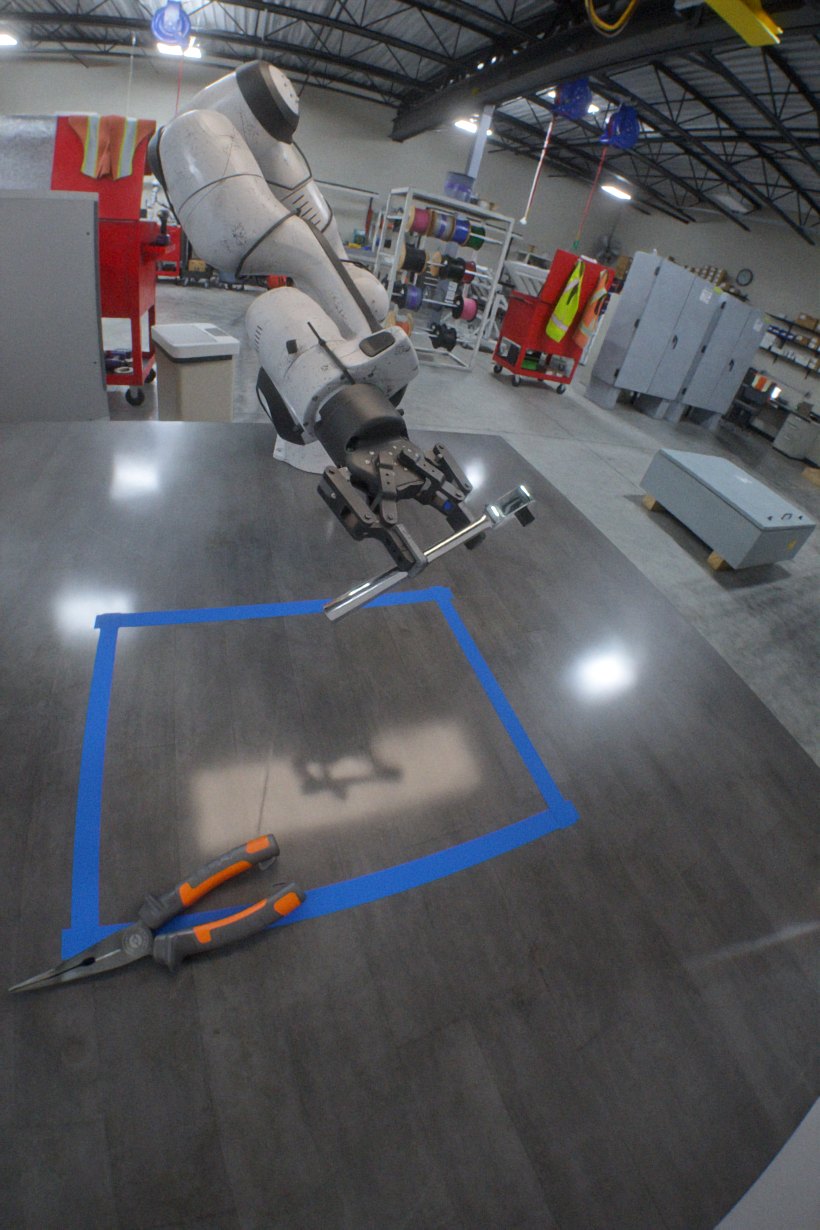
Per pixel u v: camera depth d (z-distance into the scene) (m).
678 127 4.011
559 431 3.765
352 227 8.506
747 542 2.175
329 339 0.392
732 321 4.689
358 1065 0.207
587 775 0.447
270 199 0.415
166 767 0.361
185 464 0.787
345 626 0.563
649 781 0.450
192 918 0.266
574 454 3.368
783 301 6.460
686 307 4.361
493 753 0.454
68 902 0.244
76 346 1.094
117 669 0.428
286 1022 0.222
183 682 0.440
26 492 0.614
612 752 0.478
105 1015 0.192
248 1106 0.171
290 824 0.350
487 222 9.228
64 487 0.649
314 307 0.419
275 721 0.432
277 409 0.461
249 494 0.754
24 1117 0.122
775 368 6.792
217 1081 0.180
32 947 0.209
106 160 1.633
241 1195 0.124
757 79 3.022
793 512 2.466
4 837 0.262
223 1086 0.178
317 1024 0.226
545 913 0.320
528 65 3.481
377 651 0.541
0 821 0.270
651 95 4.321
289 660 0.500
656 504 2.823
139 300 2.091
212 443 0.873
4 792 0.290
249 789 0.367
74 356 1.102
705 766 0.475
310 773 0.395
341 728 0.443
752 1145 0.149
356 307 0.490
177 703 0.418
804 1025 0.223
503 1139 0.172
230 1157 0.142
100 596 0.499
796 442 6.025
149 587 0.533
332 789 0.387
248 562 0.617
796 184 4.852
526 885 0.340
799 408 5.951
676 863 0.368
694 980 0.270
